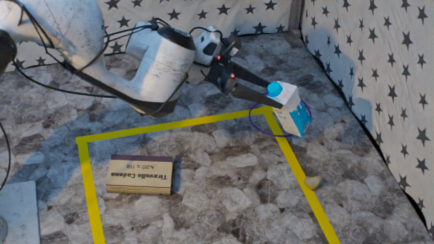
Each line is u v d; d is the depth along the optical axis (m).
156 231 1.315
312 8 1.846
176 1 1.817
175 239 1.300
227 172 1.474
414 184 1.398
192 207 1.378
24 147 1.509
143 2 1.775
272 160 1.514
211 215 1.361
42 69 1.791
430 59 1.238
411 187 1.412
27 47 1.755
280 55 1.898
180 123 1.614
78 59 0.917
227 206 1.385
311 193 1.426
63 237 1.283
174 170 1.472
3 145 1.511
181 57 1.039
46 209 1.345
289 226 1.342
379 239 1.313
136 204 1.377
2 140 1.526
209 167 1.486
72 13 0.858
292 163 1.508
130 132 1.576
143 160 1.447
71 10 0.857
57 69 1.794
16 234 1.266
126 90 1.009
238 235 1.316
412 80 1.330
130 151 1.519
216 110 1.665
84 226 1.313
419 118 1.320
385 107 1.499
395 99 1.437
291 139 1.580
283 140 1.576
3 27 0.810
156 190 1.389
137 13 1.795
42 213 1.335
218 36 1.136
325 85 1.780
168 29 1.050
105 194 1.396
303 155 1.533
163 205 1.379
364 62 1.558
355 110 1.668
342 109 1.691
